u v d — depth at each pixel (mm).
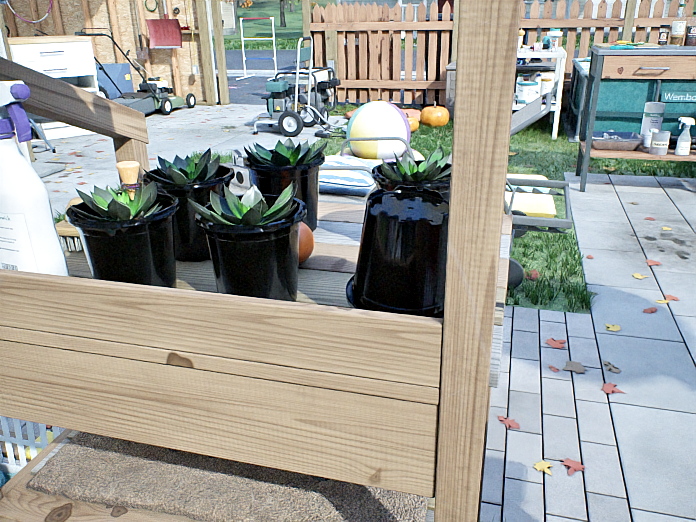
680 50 3469
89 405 717
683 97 5029
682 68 3505
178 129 6248
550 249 3018
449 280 525
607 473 1569
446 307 536
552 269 2790
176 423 689
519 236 3152
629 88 5127
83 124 1011
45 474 919
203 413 671
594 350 2125
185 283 805
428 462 612
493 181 482
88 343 675
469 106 465
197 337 629
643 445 1666
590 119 3742
